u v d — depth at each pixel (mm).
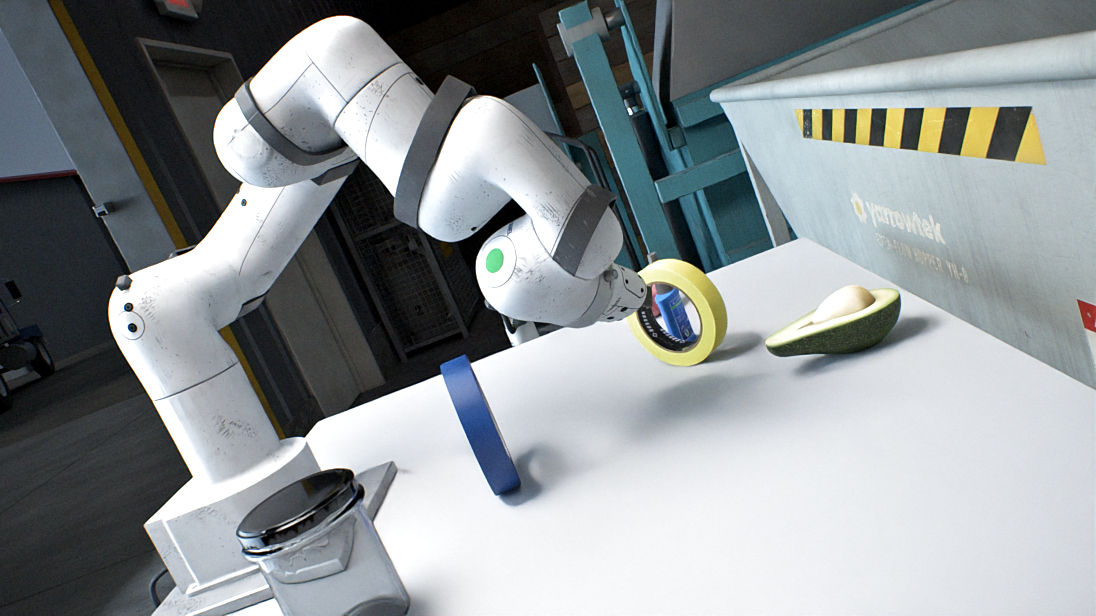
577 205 606
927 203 928
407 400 1132
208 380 719
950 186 850
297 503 547
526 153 602
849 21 2201
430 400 1086
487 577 583
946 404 565
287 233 801
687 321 895
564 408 855
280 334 3872
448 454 859
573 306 667
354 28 620
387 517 760
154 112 3508
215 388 722
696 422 695
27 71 3076
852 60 1903
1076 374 740
